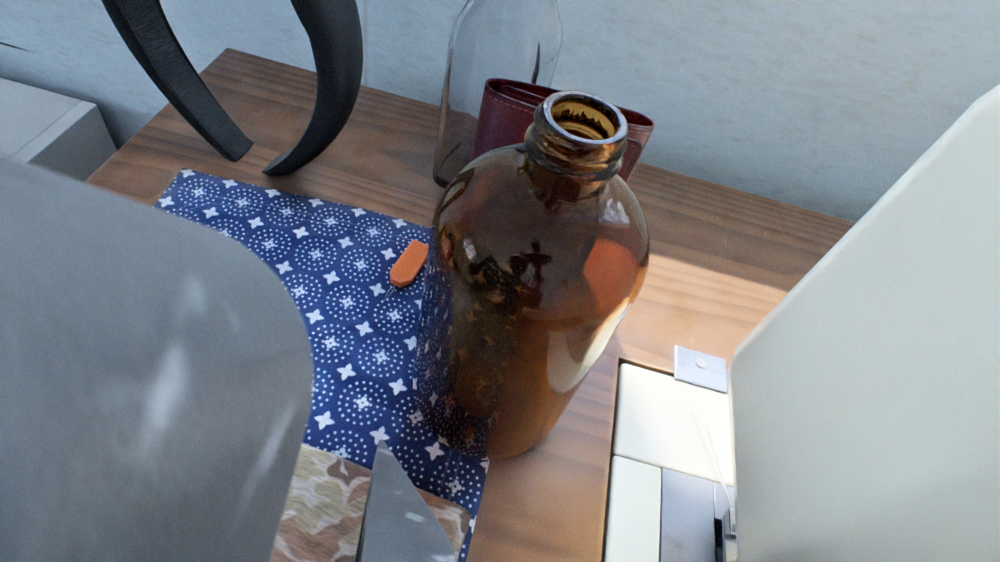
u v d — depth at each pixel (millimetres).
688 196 413
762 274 375
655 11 403
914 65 392
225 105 391
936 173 131
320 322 296
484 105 270
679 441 289
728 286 363
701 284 360
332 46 265
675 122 465
